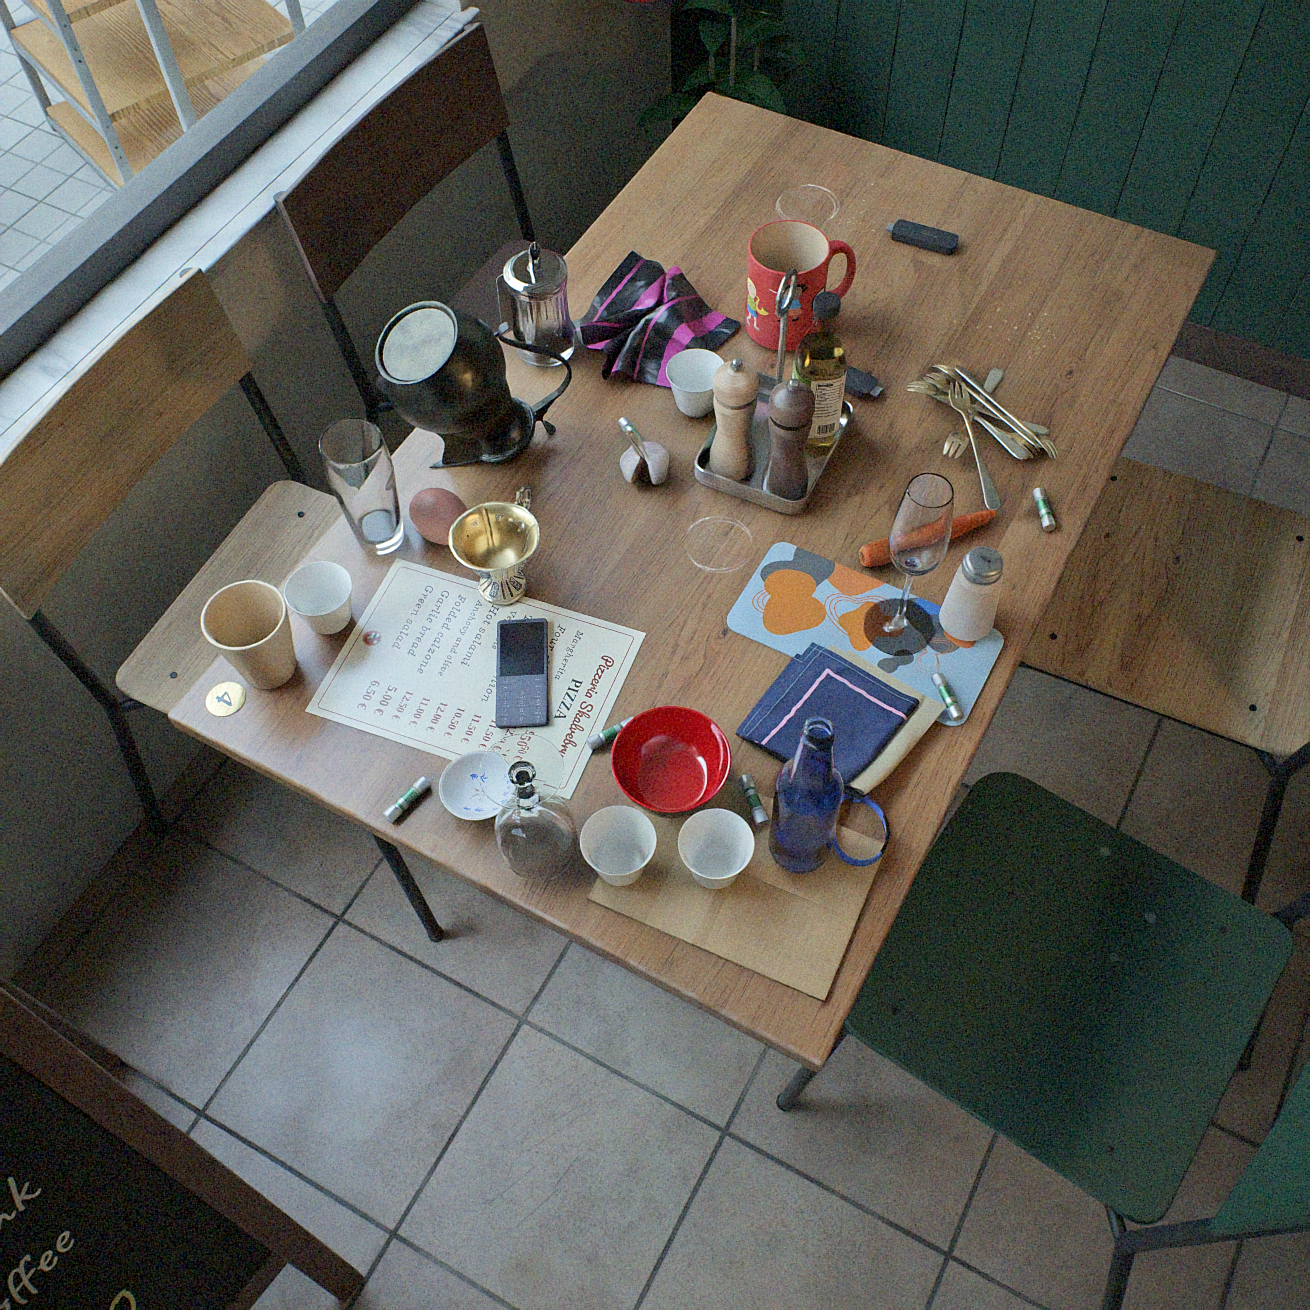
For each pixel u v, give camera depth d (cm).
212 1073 190.4
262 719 135.0
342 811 129.6
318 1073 190.1
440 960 198.8
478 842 126.9
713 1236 176.9
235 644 135.6
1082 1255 174.5
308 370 204.1
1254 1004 146.2
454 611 141.6
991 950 150.3
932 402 156.4
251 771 217.2
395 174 189.7
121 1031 194.1
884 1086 187.0
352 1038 192.7
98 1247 135.7
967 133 248.1
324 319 202.5
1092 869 155.3
